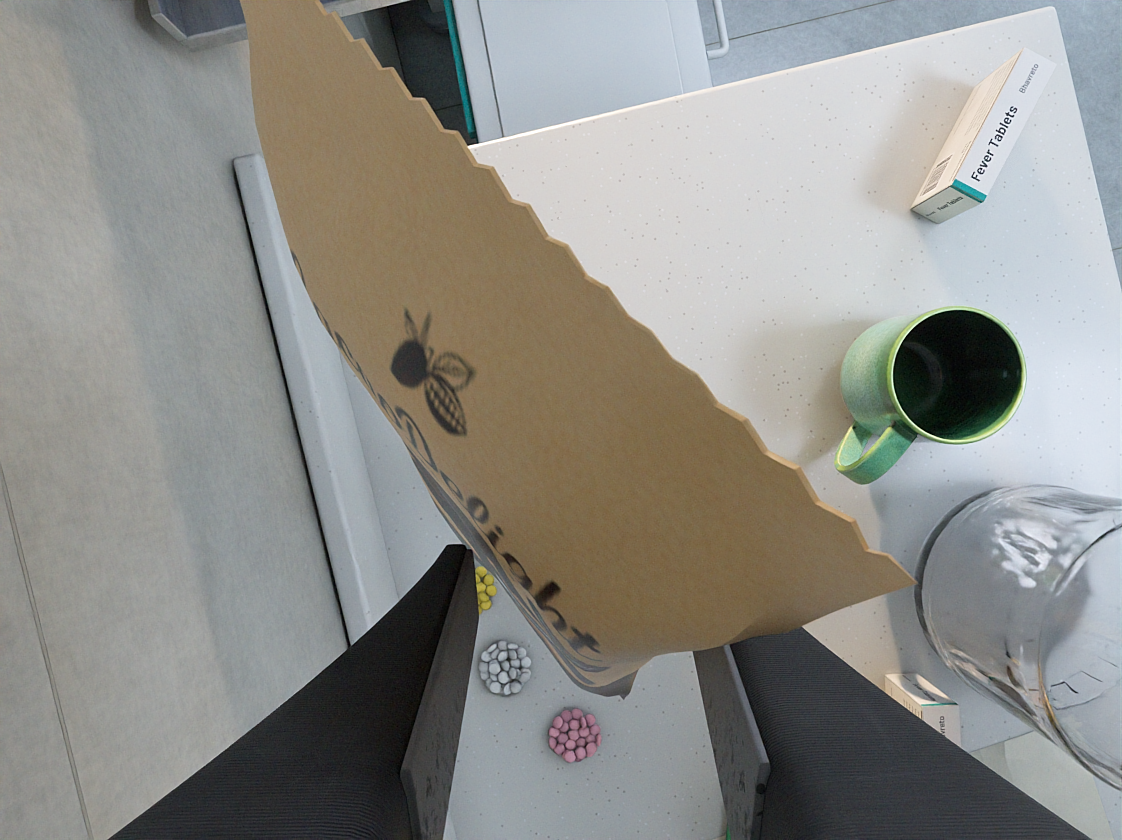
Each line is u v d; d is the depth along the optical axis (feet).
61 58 0.995
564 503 0.185
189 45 1.295
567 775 1.716
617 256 1.706
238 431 1.249
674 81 2.943
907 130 1.703
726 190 1.705
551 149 1.704
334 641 1.441
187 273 1.203
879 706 0.261
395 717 0.262
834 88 1.703
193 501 1.058
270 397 1.415
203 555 1.051
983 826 0.211
